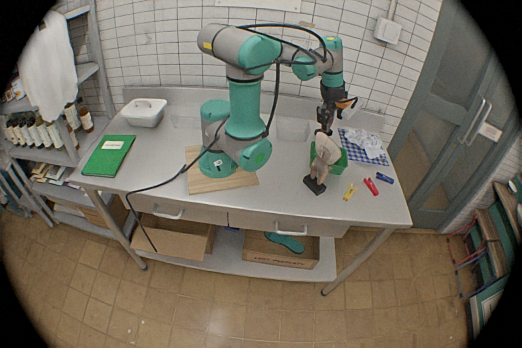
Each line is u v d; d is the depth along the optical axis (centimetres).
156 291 123.0
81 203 107.2
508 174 103.5
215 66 87.4
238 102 45.6
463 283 129.9
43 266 113.2
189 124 89.9
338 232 76.0
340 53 53.3
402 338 107.5
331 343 109.6
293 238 131.5
